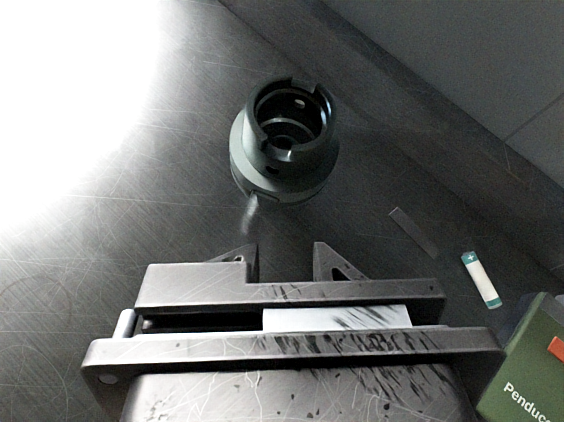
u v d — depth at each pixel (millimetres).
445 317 293
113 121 314
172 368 97
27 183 290
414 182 327
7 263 271
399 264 302
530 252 314
